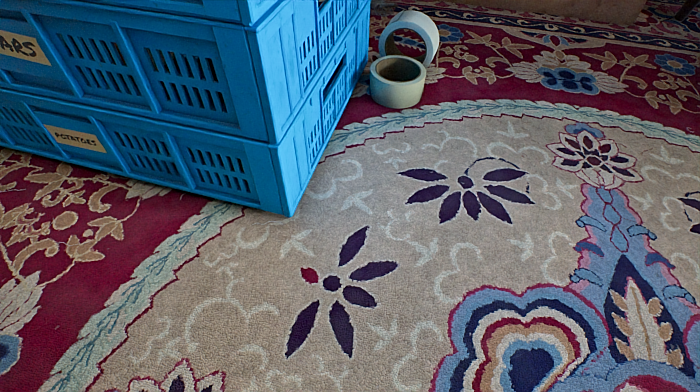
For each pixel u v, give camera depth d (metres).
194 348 0.383
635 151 0.605
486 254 0.467
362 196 0.524
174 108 0.395
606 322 0.413
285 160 0.413
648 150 0.607
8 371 0.361
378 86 0.641
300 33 0.387
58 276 0.430
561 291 0.437
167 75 0.362
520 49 0.814
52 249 0.453
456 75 0.735
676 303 0.430
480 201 0.524
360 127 0.622
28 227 0.473
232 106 0.371
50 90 0.420
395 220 0.498
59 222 0.479
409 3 0.952
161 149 0.456
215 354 0.379
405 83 0.626
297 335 0.395
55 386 0.354
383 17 0.894
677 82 0.750
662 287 0.443
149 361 0.373
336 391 0.361
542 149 0.600
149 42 0.337
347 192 0.528
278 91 0.359
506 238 0.484
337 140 0.599
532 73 0.750
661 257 0.471
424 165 0.568
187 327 0.397
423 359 0.383
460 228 0.493
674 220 0.512
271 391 0.359
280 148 0.392
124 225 0.480
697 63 0.806
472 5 0.958
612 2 0.889
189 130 0.401
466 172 0.560
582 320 0.414
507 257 0.465
